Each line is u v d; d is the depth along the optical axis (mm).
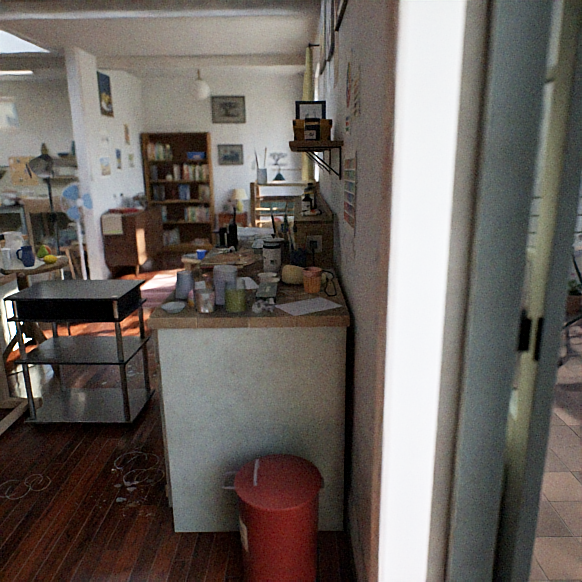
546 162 1021
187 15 3816
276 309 1760
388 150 981
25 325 3196
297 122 2333
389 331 1033
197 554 1818
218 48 5504
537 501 1120
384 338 1069
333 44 2502
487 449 1075
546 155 1022
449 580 1166
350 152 1795
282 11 3806
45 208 7402
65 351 2722
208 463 1848
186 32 4796
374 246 1286
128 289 2643
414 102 917
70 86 5400
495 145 912
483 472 1090
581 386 3099
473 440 1069
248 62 5866
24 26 4510
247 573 1608
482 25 884
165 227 8070
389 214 998
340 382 1761
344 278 2124
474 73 904
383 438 1100
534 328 1066
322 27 3223
